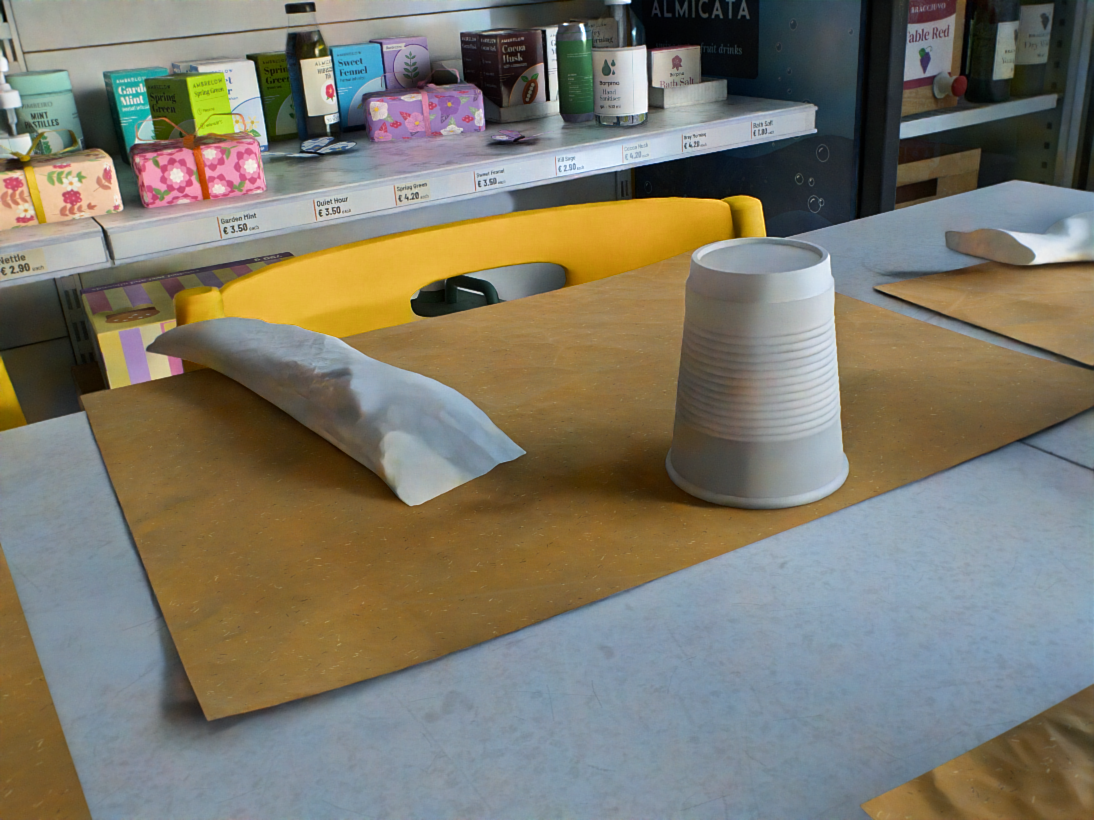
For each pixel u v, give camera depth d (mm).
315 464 441
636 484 407
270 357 506
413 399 441
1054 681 288
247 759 280
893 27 1447
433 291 1544
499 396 495
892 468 405
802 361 366
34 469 456
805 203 1671
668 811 254
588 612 332
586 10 1844
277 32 1582
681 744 274
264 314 631
